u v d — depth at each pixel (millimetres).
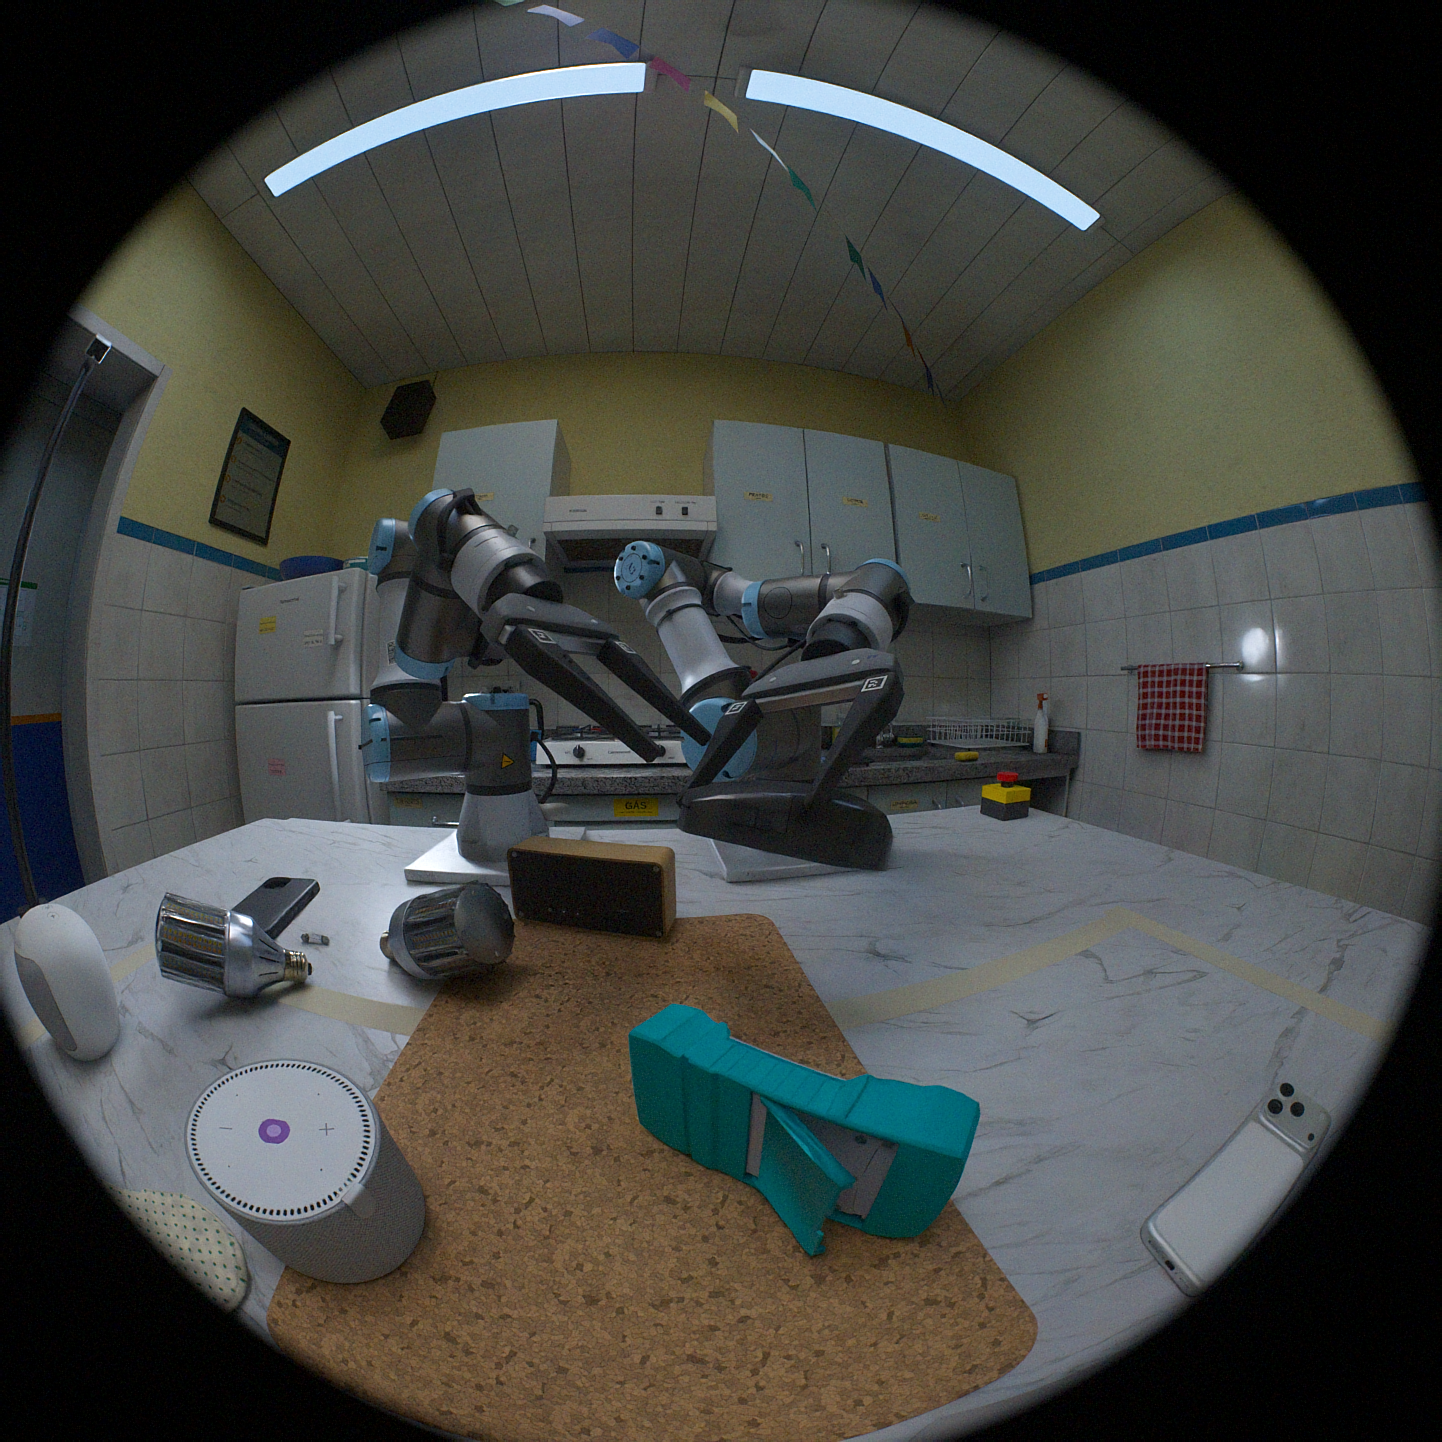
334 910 357
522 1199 116
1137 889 355
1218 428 558
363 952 297
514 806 540
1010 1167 114
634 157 620
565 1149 151
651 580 541
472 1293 59
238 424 795
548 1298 67
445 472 1316
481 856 513
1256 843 608
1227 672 742
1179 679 899
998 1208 93
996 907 393
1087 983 236
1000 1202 96
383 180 425
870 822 226
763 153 607
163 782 712
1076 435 1179
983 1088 173
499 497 1349
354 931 327
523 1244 91
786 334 1546
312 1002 214
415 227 694
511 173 595
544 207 780
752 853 574
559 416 1658
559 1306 64
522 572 291
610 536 1377
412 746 442
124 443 345
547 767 1336
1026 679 1702
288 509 1229
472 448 1322
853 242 960
